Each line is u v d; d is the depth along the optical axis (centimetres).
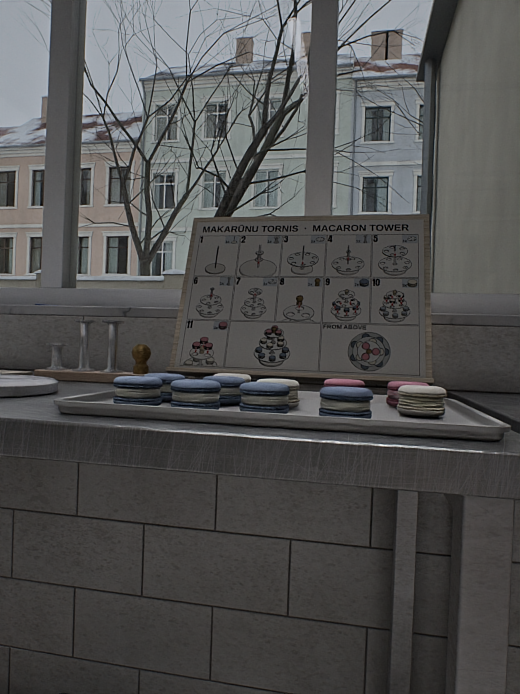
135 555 102.4
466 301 108.3
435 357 91.4
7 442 40.4
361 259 88.7
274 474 36.3
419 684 91.8
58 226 126.7
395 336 82.8
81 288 125.5
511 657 88.8
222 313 89.5
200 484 99.8
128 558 102.7
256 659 97.6
